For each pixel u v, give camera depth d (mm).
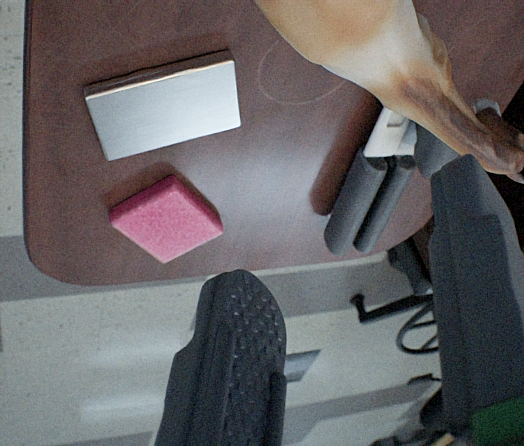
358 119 522
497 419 106
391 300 2611
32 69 399
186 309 2219
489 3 459
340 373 3095
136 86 418
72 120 441
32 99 417
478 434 106
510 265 129
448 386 119
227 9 405
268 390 181
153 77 419
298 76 468
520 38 496
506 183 648
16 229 1663
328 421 3650
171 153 494
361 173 540
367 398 3516
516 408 105
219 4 401
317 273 2270
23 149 454
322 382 3123
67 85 417
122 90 417
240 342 179
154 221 528
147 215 520
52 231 526
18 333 2055
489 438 104
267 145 517
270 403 179
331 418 3620
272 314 199
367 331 2788
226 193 550
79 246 551
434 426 2180
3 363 2180
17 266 1784
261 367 184
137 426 2943
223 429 160
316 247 657
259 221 595
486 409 108
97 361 2344
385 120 501
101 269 586
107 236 551
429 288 773
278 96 478
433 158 487
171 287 2085
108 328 2180
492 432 105
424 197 640
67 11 374
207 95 442
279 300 2348
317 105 497
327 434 3853
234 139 501
